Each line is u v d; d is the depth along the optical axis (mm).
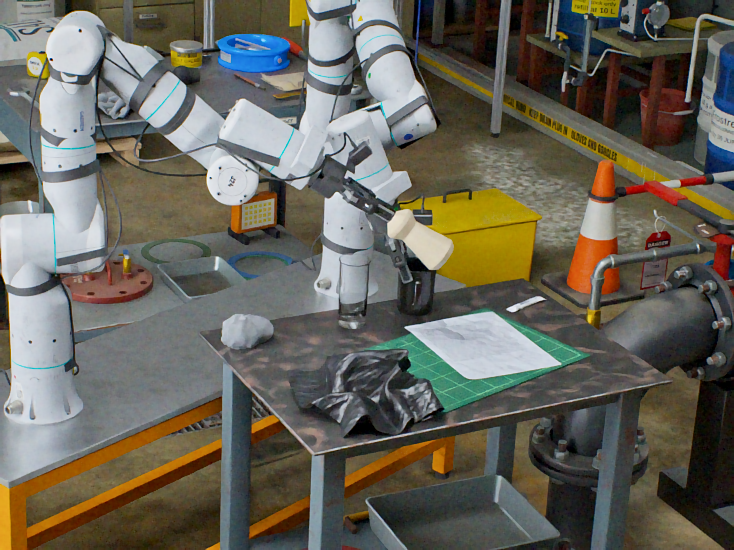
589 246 5502
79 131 3241
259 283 4140
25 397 3414
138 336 3827
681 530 4219
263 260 5185
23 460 3284
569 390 3288
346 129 3423
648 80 7472
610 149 6727
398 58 3586
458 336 3490
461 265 5442
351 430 3094
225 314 3960
